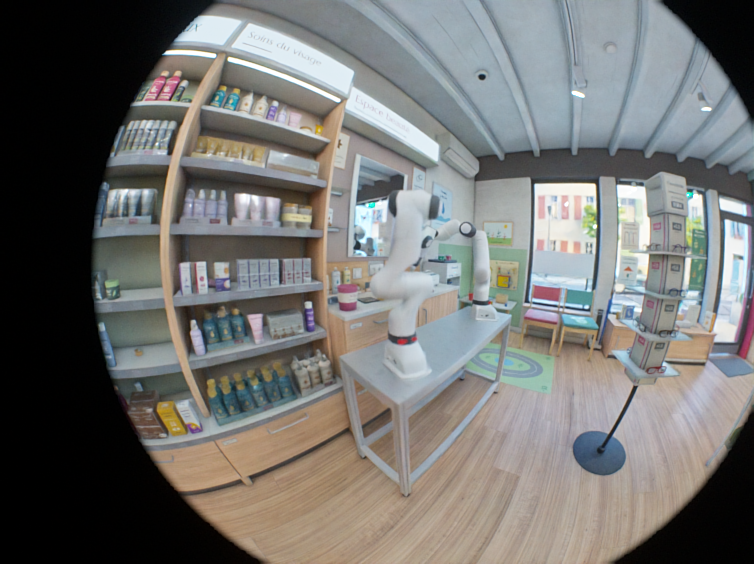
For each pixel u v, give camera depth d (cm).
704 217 125.2
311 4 43.8
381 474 71.6
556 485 57.5
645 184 66.2
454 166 250.8
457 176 268.4
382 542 31.4
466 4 56.2
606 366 168.8
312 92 75.1
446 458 87.0
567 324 201.6
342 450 82.8
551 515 39.8
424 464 72.8
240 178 64.9
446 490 64.6
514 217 287.6
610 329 192.8
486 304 136.2
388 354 75.5
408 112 172.0
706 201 118.7
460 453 90.8
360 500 52.6
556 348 229.7
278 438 57.1
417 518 47.1
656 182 56.8
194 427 26.1
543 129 202.2
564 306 238.6
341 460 75.3
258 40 33.0
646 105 95.1
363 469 72.7
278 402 64.5
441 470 78.1
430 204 71.4
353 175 131.7
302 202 103.7
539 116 178.3
